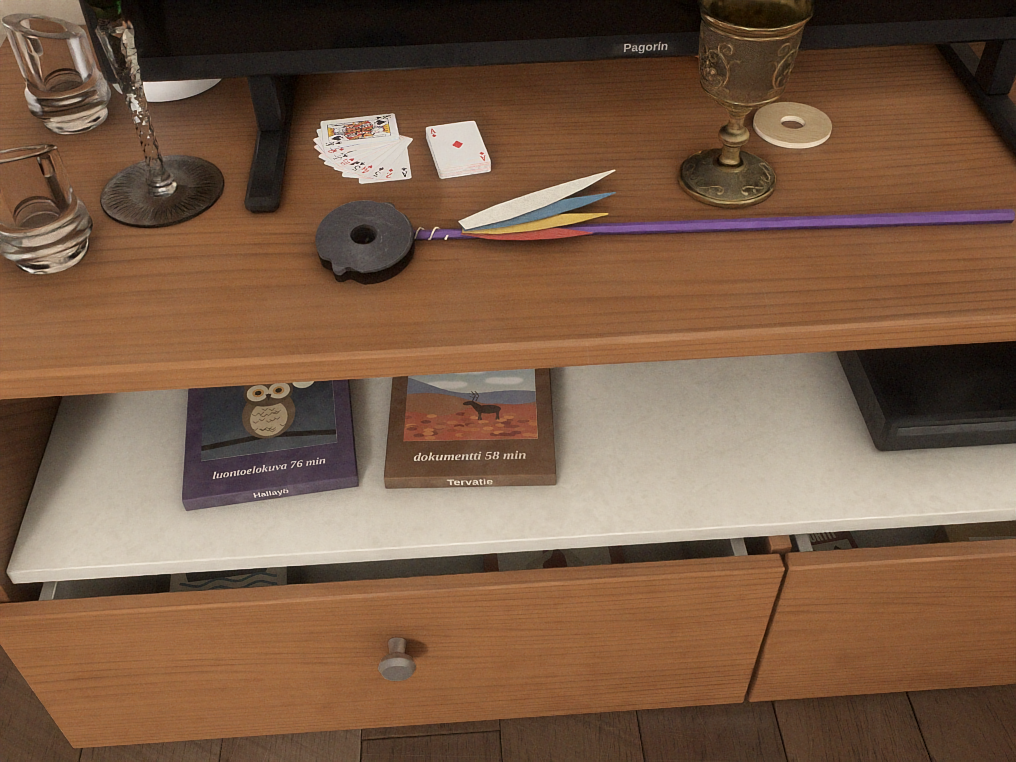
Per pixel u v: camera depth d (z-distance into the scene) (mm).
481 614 800
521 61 700
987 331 609
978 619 854
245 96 788
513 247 655
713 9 634
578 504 807
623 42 694
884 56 813
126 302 625
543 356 600
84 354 594
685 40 696
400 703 894
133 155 735
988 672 922
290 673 846
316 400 870
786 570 792
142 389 598
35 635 782
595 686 894
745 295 619
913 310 608
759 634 849
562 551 1007
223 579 975
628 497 811
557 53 697
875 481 818
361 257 629
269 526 798
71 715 872
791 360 914
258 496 811
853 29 698
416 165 720
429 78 802
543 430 843
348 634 809
